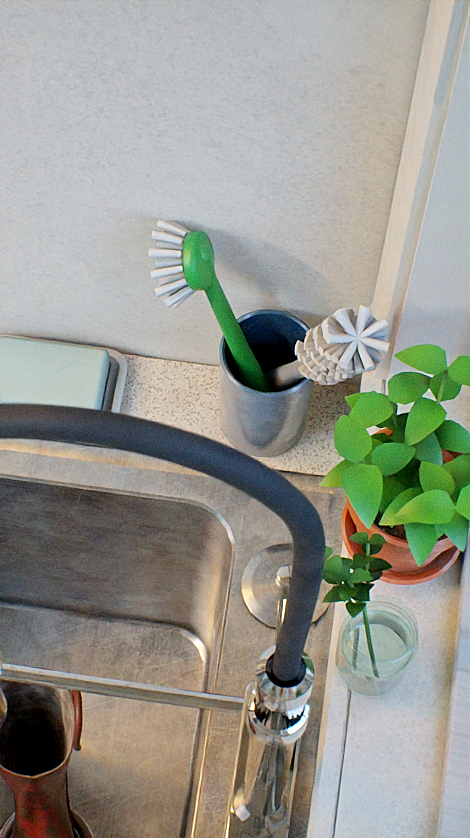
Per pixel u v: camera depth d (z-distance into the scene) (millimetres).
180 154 1324
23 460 1570
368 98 1228
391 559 1328
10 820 1724
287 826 1416
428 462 1229
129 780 1748
